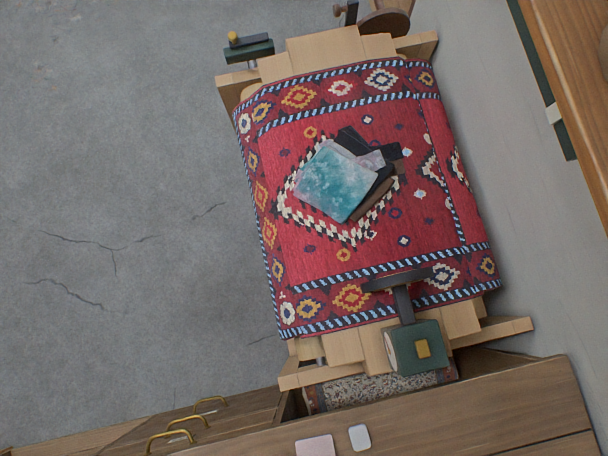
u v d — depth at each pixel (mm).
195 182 1872
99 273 1793
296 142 1057
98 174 1881
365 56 1102
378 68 1094
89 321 1754
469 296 987
